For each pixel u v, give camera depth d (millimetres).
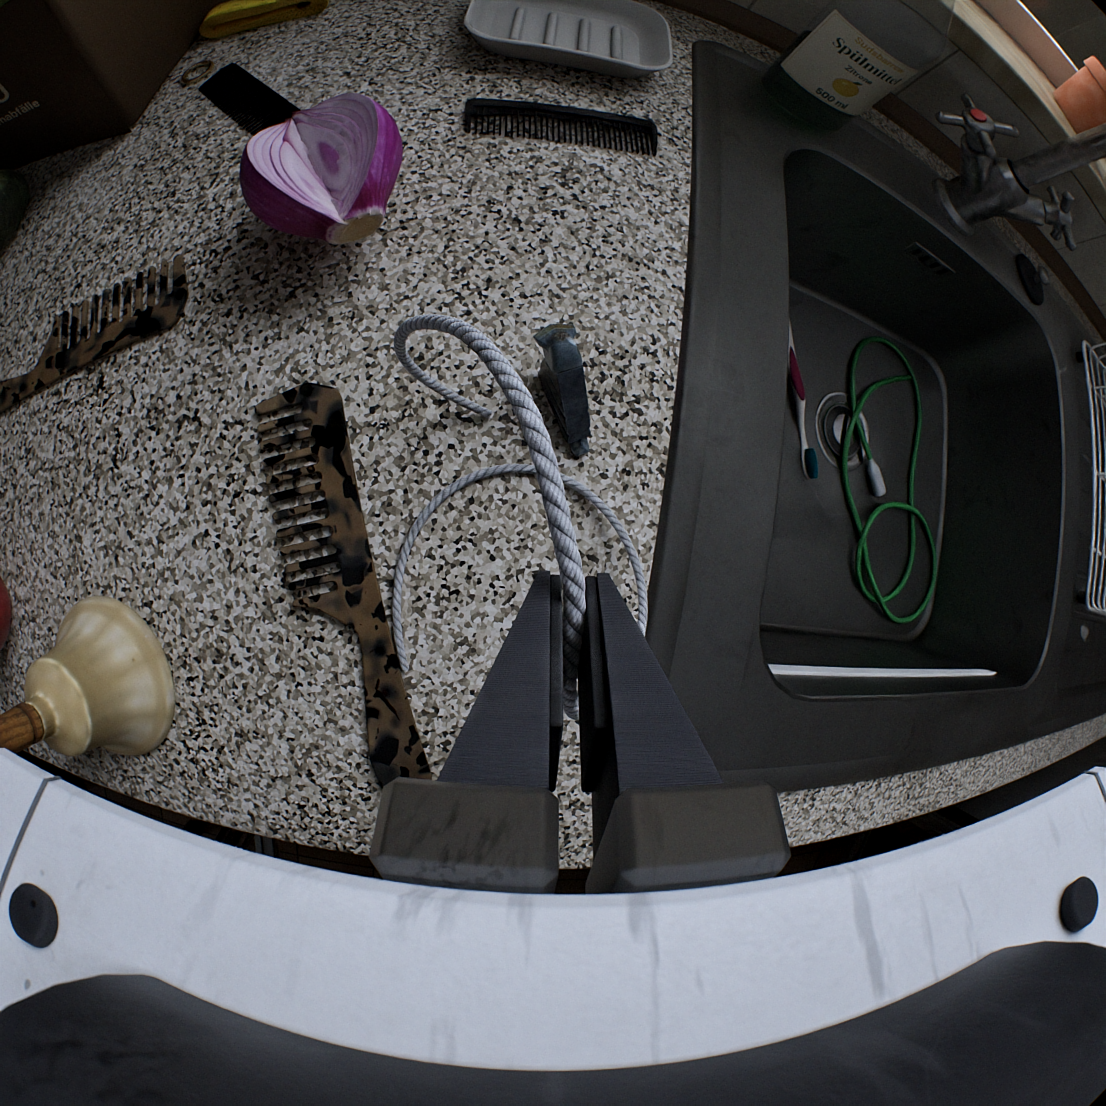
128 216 178
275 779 215
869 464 448
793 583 448
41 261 166
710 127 228
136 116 161
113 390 188
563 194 221
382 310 211
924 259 317
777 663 329
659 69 202
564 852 243
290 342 204
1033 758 342
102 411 187
